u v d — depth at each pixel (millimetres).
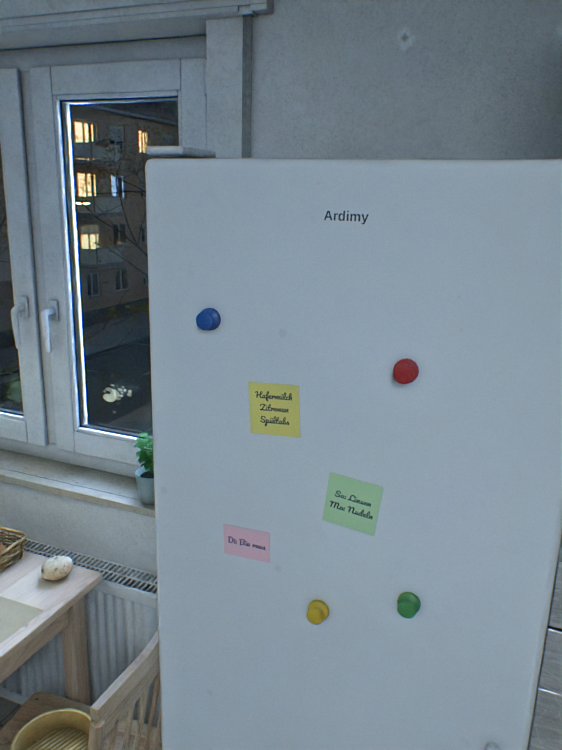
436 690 910
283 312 860
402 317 801
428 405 815
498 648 858
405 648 913
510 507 806
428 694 916
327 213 805
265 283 860
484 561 836
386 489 865
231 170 840
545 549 802
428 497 845
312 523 922
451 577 859
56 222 1915
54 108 1828
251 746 1070
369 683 950
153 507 1872
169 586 1054
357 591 920
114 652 1943
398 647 917
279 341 873
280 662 1004
